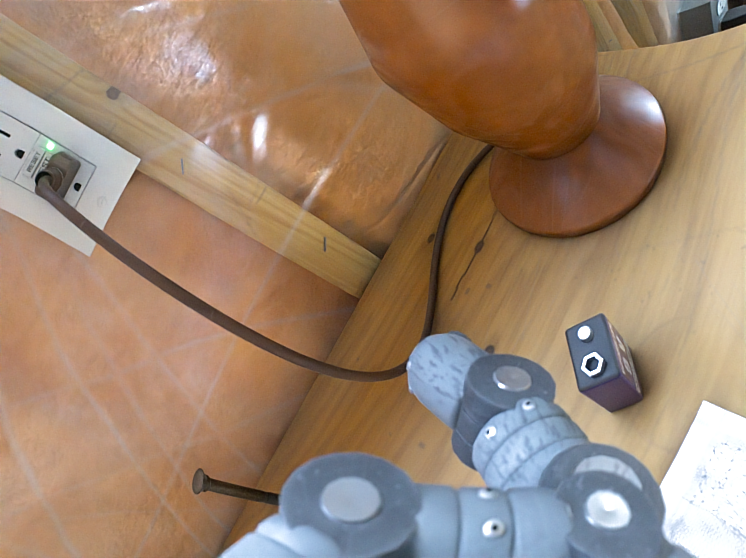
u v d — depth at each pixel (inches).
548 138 7.33
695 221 6.31
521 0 4.96
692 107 7.13
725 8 22.93
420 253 12.06
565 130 7.17
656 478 5.04
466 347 3.90
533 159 8.69
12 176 7.39
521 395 3.22
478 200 11.26
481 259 10.21
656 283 6.54
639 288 6.79
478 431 3.31
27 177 7.58
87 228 5.29
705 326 5.49
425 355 3.96
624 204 7.39
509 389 3.29
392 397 10.25
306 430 12.10
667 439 5.20
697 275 5.93
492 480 2.86
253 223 11.67
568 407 6.87
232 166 11.02
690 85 7.35
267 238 11.98
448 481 7.92
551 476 2.35
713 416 4.72
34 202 7.81
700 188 6.43
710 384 5.06
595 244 7.95
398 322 11.40
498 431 3.00
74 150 8.09
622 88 8.00
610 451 2.50
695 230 6.25
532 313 8.43
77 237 8.58
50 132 7.68
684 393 5.32
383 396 10.49
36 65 7.66
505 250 9.76
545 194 8.52
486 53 5.53
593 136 7.69
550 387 3.32
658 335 6.12
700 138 6.76
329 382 12.38
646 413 5.68
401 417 9.72
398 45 6.00
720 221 5.91
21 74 7.56
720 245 5.77
